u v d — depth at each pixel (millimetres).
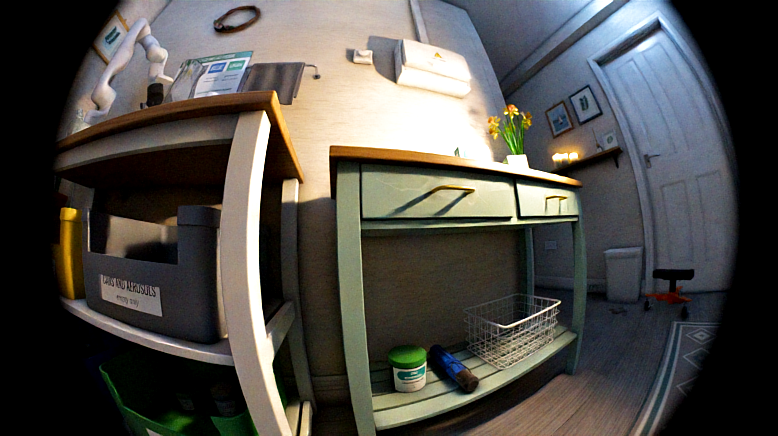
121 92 376
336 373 562
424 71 774
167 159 313
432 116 838
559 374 501
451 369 437
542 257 1809
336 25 792
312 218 634
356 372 294
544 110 1688
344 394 538
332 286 617
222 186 555
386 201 360
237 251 218
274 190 610
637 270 766
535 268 1885
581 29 949
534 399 426
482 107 950
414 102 824
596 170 1235
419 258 715
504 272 818
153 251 361
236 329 199
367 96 764
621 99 924
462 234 782
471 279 763
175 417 182
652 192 796
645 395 175
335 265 631
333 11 806
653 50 483
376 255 674
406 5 982
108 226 196
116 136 154
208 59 569
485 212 420
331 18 792
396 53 805
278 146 376
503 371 430
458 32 1061
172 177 415
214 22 559
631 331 517
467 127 887
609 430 161
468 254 776
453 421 424
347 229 334
